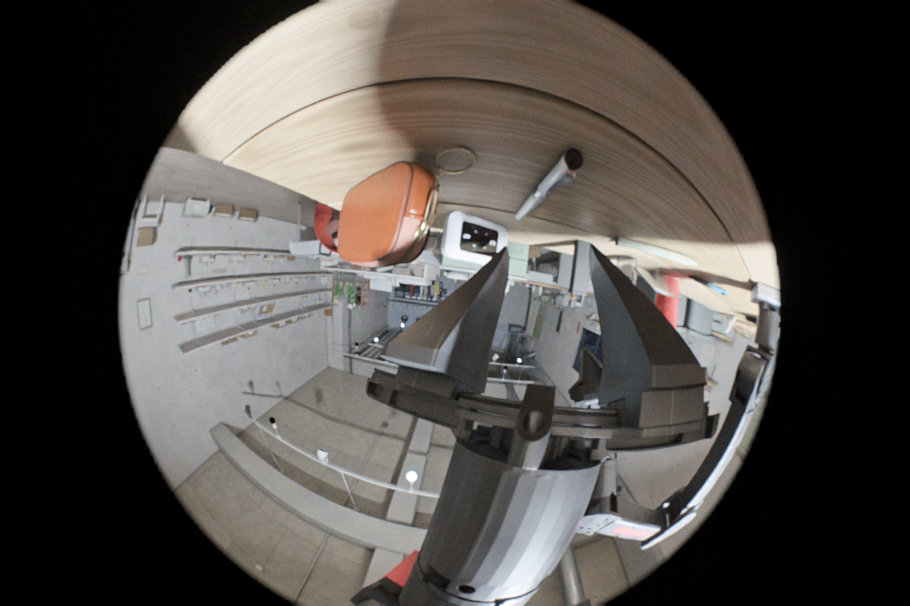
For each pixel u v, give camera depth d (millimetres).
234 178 879
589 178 96
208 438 1072
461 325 75
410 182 112
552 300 5645
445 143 97
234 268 1994
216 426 1348
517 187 144
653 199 79
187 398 892
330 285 4939
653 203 83
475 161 111
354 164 123
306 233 3729
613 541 742
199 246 1184
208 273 1464
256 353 2654
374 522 1294
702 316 444
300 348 4059
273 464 1742
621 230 159
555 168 92
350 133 82
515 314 8115
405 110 66
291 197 1797
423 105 63
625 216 125
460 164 122
